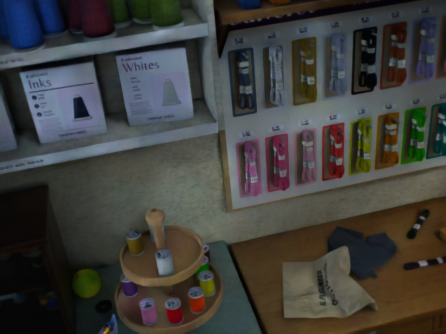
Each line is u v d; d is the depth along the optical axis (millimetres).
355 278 1481
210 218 1596
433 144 1625
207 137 1465
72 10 1157
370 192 1687
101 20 1101
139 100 1259
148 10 1183
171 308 1289
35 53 1088
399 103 1527
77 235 1520
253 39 1339
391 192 1706
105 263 1588
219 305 1369
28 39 1084
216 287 1414
